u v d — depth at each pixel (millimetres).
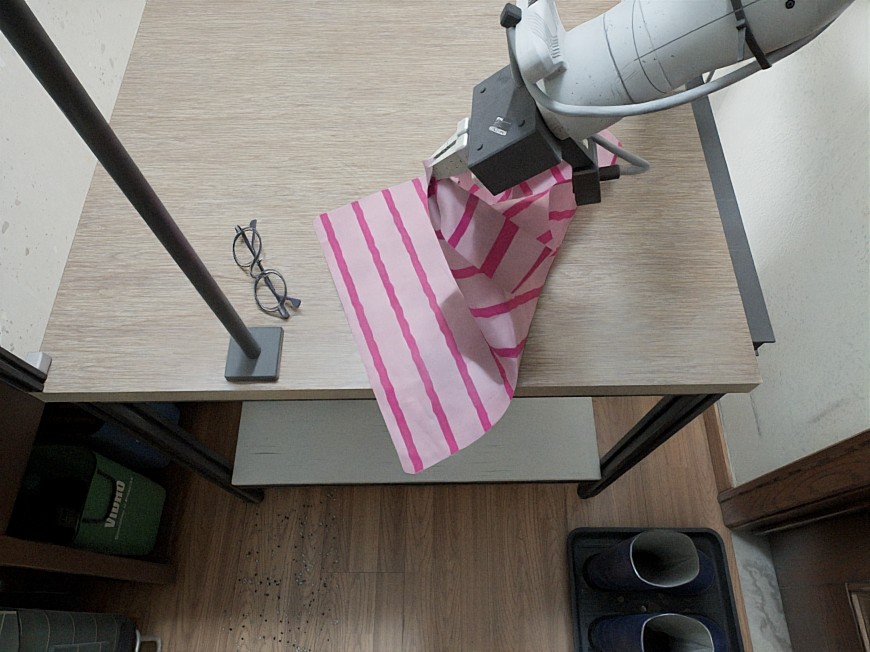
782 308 1125
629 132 804
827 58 998
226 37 878
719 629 1196
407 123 808
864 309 906
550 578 1280
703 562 1240
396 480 1141
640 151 790
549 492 1359
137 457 1218
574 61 412
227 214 741
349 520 1329
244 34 881
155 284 697
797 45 368
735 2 349
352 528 1321
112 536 1077
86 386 642
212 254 715
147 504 1202
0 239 603
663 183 767
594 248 723
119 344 663
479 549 1305
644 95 413
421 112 817
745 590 1273
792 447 1090
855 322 926
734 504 1281
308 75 846
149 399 664
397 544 1308
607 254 720
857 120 924
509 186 479
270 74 846
